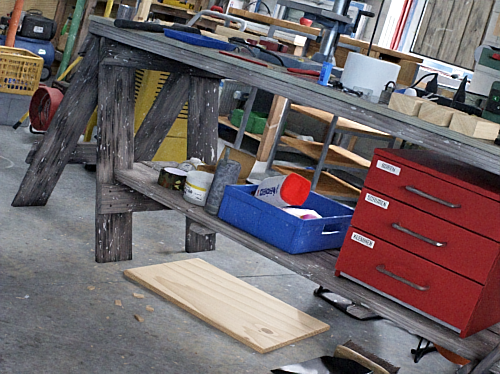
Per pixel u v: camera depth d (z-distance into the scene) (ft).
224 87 17.936
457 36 25.130
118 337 6.862
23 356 6.049
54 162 9.447
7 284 7.299
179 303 7.902
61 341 6.488
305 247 7.280
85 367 6.165
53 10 20.193
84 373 6.065
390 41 16.862
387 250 6.510
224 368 6.806
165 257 9.232
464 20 24.919
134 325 7.195
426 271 6.275
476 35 24.548
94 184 11.491
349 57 7.067
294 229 7.114
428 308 6.265
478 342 6.117
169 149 11.692
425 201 6.272
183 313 7.766
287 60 7.695
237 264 9.652
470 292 6.021
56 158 9.419
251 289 8.765
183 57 7.486
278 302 8.578
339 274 6.896
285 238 7.192
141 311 7.546
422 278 6.300
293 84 6.657
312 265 7.050
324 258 7.354
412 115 6.050
